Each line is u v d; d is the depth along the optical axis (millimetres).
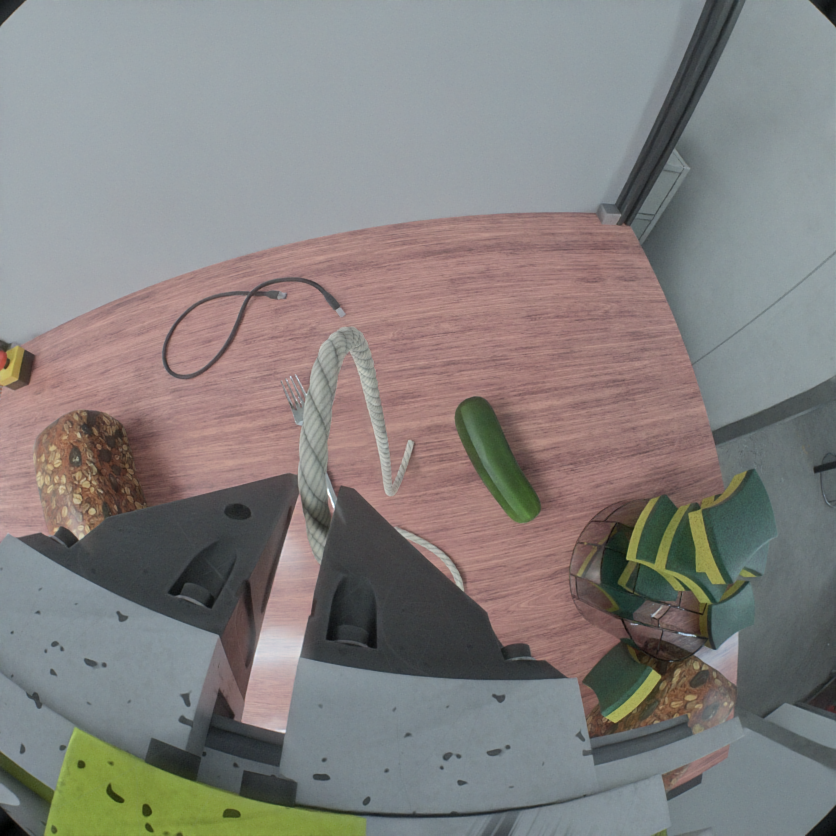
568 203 522
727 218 655
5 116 143
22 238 312
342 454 447
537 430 448
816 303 456
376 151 400
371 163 418
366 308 498
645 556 299
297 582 408
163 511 65
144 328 509
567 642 379
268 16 198
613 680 314
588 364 469
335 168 416
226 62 234
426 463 442
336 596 61
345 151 392
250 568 59
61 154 239
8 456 459
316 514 97
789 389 578
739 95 433
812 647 992
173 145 309
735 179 577
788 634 1045
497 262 514
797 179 397
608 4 194
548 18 225
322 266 520
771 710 930
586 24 225
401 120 359
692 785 287
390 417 457
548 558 408
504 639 384
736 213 618
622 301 494
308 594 404
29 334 510
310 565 413
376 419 209
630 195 469
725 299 749
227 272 527
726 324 766
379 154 406
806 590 1094
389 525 91
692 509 289
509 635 385
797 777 250
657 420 446
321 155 391
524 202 518
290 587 406
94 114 219
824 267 410
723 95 479
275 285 515
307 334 491
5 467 453
